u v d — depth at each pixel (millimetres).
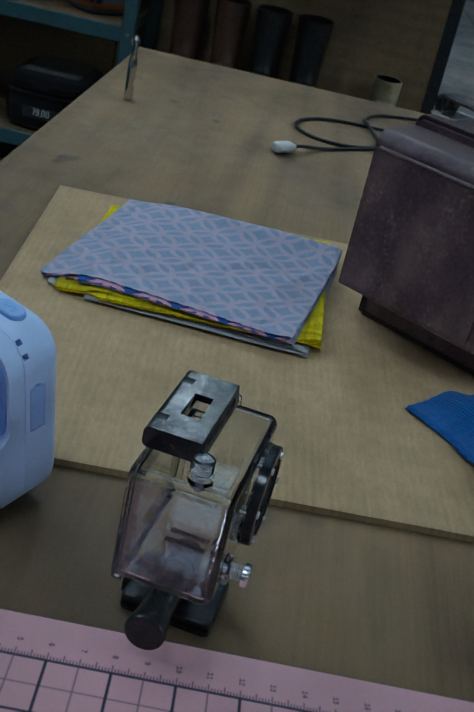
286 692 385
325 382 610
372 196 625
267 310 654
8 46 3327
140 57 1301
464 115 653
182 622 407
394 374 639
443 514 511
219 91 1226
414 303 623
